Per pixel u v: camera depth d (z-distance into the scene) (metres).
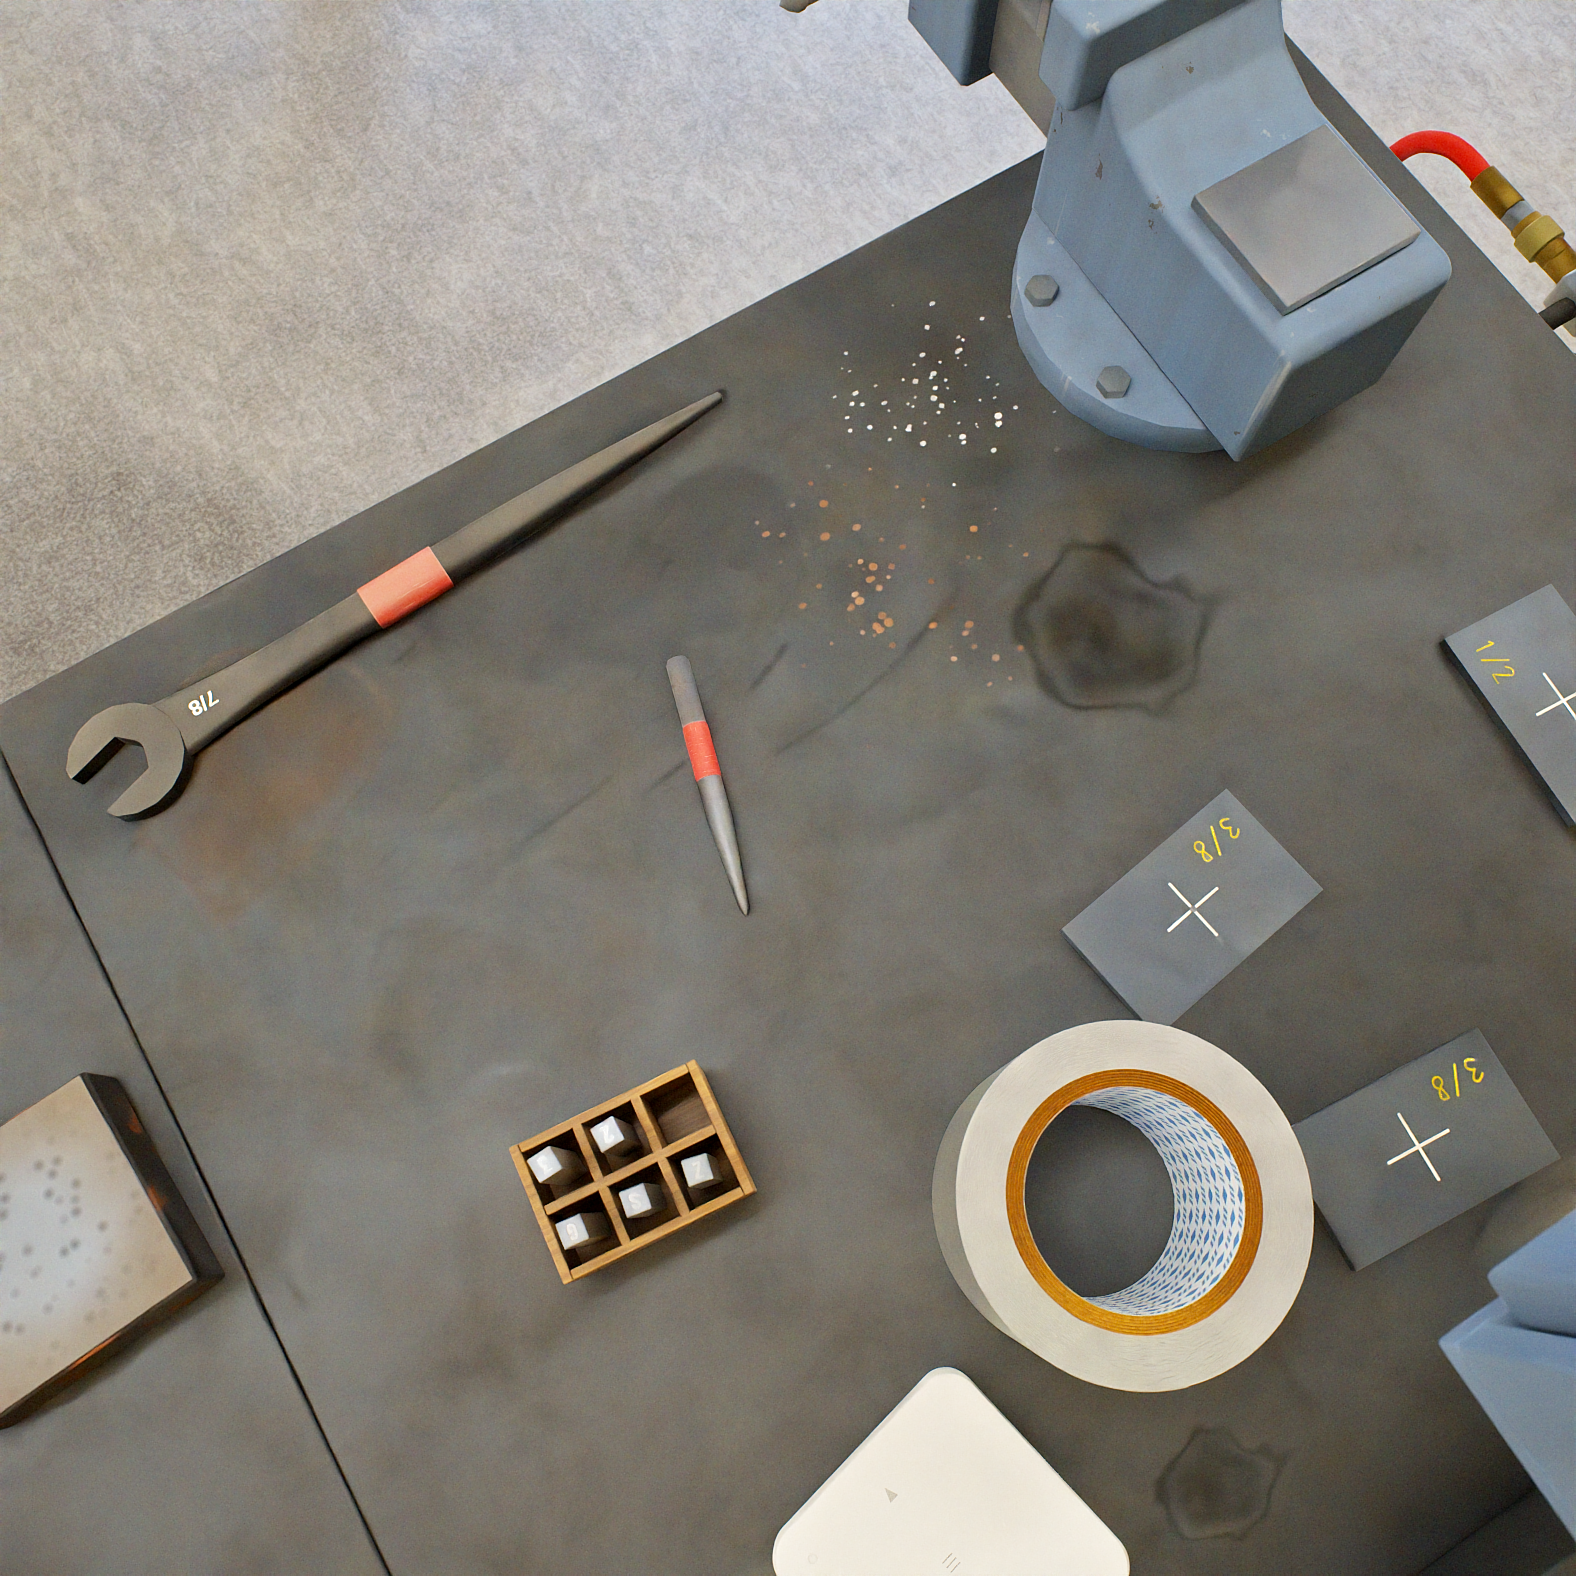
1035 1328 0.475
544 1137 0.545
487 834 0.627
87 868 0.624
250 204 1.780
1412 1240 0.567
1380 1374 0.558
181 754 0.627
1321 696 0.641
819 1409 0.557
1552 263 0.946
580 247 1.756
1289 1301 0.476
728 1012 0.603
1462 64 1.821
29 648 1.608
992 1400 0.557
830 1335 0.565
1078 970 0.606
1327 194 0.586
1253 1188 0.487
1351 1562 0.539
